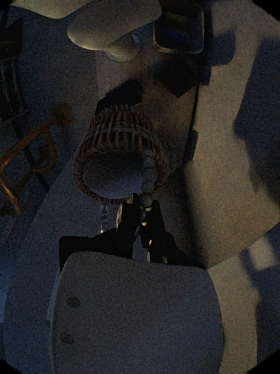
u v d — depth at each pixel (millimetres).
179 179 698
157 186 219
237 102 197
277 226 59
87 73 948
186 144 574
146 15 92
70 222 528
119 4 65
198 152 461
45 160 1727
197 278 68
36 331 181
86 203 599
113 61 349
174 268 72
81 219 540
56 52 734
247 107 170
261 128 146
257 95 132
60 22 456
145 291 52
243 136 201
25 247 425
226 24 92
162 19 199
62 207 582
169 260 84
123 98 272
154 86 412
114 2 61
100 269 56
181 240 467
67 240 76
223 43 152
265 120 131
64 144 1558
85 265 55
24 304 251
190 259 100
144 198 124
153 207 127
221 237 269
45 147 1584
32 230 487
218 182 314
